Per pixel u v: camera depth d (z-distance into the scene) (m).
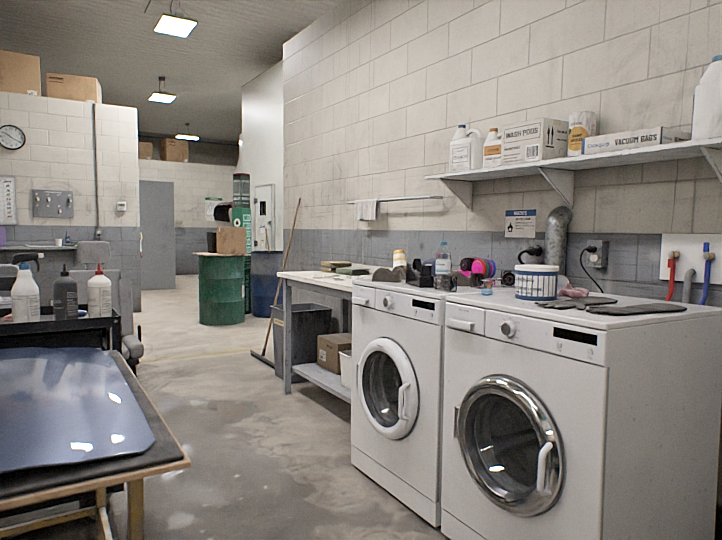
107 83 11.285
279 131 8.226
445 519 2.116
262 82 8.768
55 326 2.048
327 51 4.415
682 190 2.030
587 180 2.372
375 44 3.797
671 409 1.685
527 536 1.756
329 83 4.402
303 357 4.217
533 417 1.658
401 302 2.317
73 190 7.077
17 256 2.021
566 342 1.596
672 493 1.721
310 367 3.928
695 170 1.989
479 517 1.947
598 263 2.278
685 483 1.758
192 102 12.789
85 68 10.263
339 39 4.237
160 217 10.307
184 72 10.335
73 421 1.197
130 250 7.486
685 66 2.011
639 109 2.163
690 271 1.979
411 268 2.407
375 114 3.823
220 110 13.604
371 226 3.913
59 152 6.966
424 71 3.331
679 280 2.037
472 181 2.983
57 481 0.991
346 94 4.168
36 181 6.859
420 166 3.393
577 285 2.430
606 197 2.296
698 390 1.760
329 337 3.940
